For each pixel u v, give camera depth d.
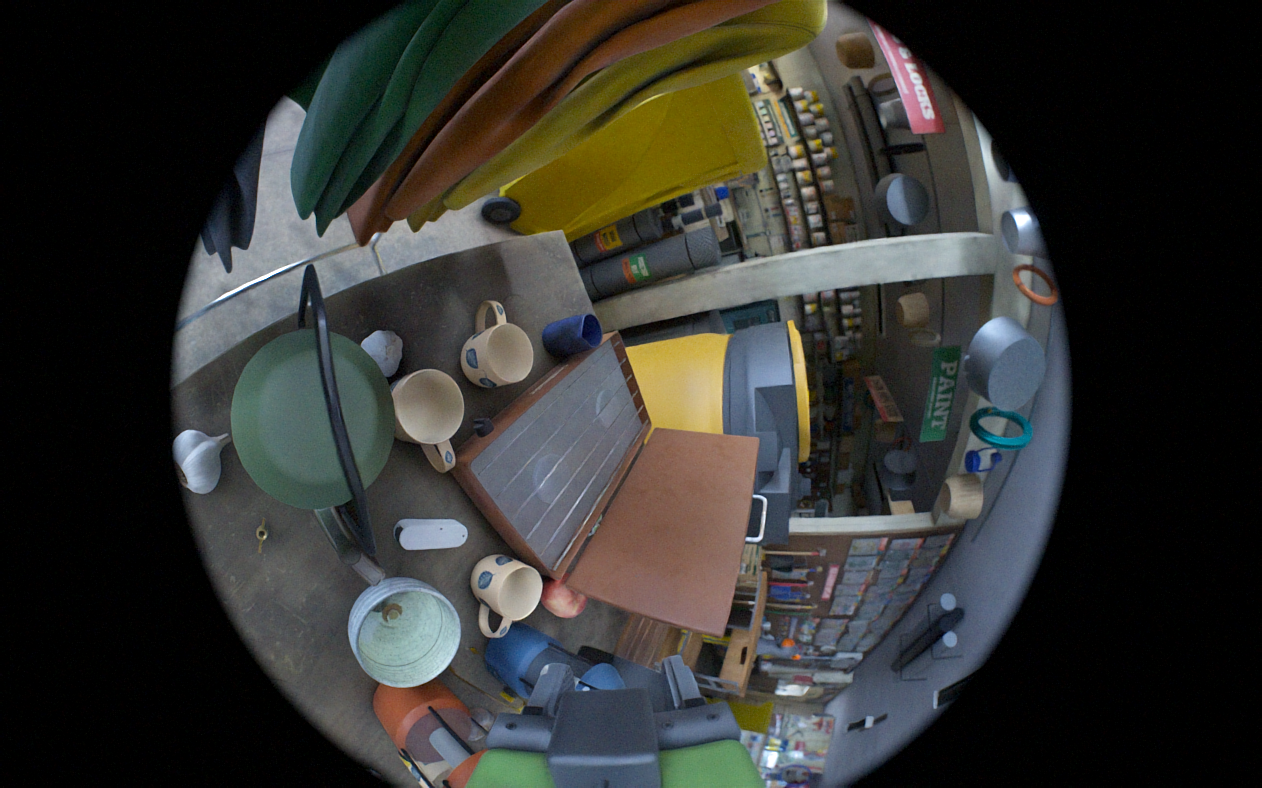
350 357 0.136
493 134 0.242
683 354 1.124
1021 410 0.868
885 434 2.734
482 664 0.362
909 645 1.559
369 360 0.158
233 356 0.159
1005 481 0.900
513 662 0.342
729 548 0.455
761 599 2.077
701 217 1.817
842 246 1.227
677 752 0.060
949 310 1.657
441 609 0.293
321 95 0.114
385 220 0.398
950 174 1.057
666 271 1.661
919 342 1.769
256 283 0.437
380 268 0.815
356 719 0.169
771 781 1.513
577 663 0.703
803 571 2.360
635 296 1.793
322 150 0.152
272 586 0.159
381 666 0.204
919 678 1.345
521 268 0.537
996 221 0.652
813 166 3.022
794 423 0.893
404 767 0.178
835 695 4.018
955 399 1.726
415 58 0.093
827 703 4.408
